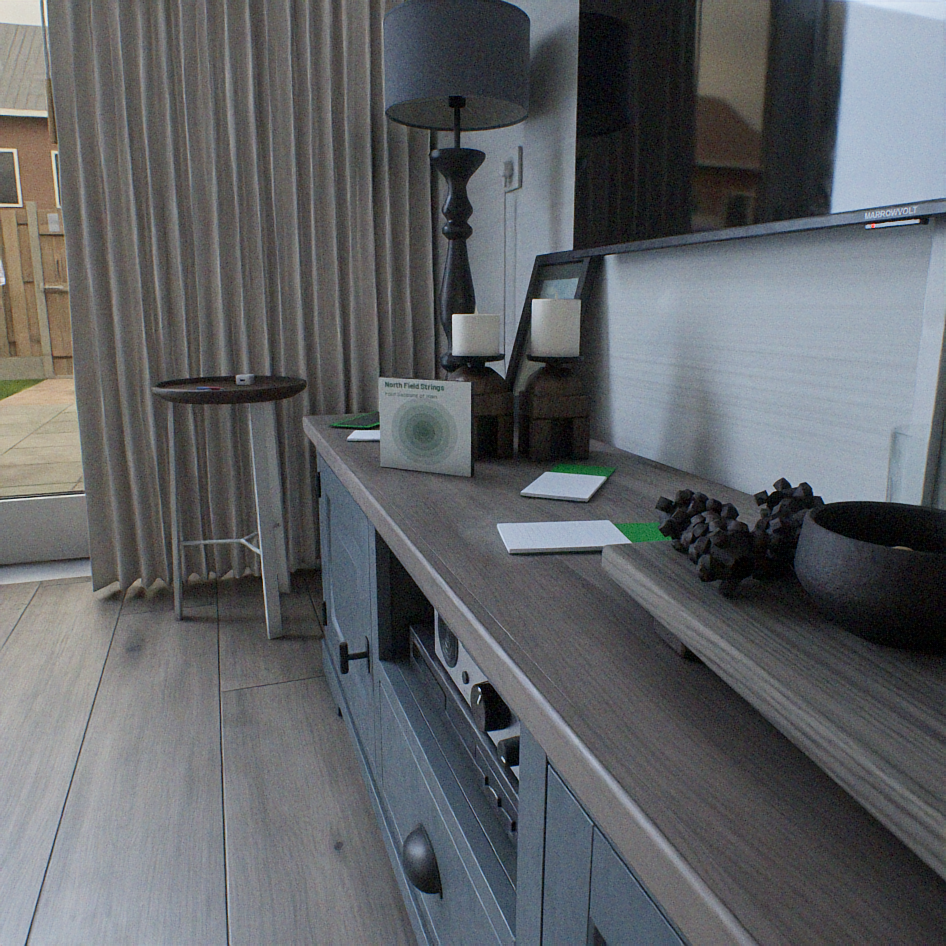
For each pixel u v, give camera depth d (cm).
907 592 35.2
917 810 26.1
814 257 80.4
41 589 205.3
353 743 125.2
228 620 186.0
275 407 212.0
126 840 108.3
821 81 69.7
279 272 197.6
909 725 31.0
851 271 75.8
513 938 56.0
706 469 101.5
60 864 103.2
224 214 197.4
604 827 35.4
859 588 36.5
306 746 132.7
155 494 201.2
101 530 200.4
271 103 190.2
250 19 183.3
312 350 208.7
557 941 47.6
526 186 151.1
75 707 144.7
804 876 28.7
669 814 32.4
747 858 29.7
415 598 102.3
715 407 98.7
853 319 76.1
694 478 96.3
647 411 114.5
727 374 95.9
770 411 88.8
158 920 93.9
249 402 164.6
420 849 79.5
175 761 127.8
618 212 106.5
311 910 96.0
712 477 100.4
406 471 100.0
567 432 108.6
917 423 68.0
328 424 139.4
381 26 193.9
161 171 190.7
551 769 46.7
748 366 91.9
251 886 100.0
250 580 213.3
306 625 183.4
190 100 185.1
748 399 92.4
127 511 202.1
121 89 177.9
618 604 55.5
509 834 65.6
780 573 47.4
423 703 89.8
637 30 98.3
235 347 204.9
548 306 103.1
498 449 108.9
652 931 36.0
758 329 89.7
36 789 119.5
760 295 88.9
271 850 106.8
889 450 73.0
